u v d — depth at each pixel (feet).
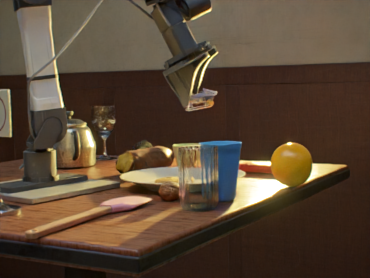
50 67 4.253
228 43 8.631
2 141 10.738
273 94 8.354
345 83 7.890
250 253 8.683
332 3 7.915
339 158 7.996
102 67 9.662
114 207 3.522
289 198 4.167
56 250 2.943
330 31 7.952
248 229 8.670
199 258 9.072
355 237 7.972
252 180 4.584
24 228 3.211
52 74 4.254
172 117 9.114
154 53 9.203
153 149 5.046
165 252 2.908
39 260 3.010
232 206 3.648
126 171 4.846
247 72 8.501
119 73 9.489
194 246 3.130
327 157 8.069
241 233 8.725
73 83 9.916
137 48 9.336
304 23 8.105
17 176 5.072
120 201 3.618
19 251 3.056
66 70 9.997
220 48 8.694
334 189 8.056
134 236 2.988
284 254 8.445
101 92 9.680
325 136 8.061
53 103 4.243
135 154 4.892
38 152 4.235
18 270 10.771
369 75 7.737
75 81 9.895
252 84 8.486
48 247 2.967
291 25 8.189
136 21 9.310
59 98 4.265
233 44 8.597
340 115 7.950
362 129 7.832
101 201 3.902
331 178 4.882
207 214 3.444
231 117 8.662
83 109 9.868
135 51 9.356
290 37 8.207
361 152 7.858
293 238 8.368
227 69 8.638
